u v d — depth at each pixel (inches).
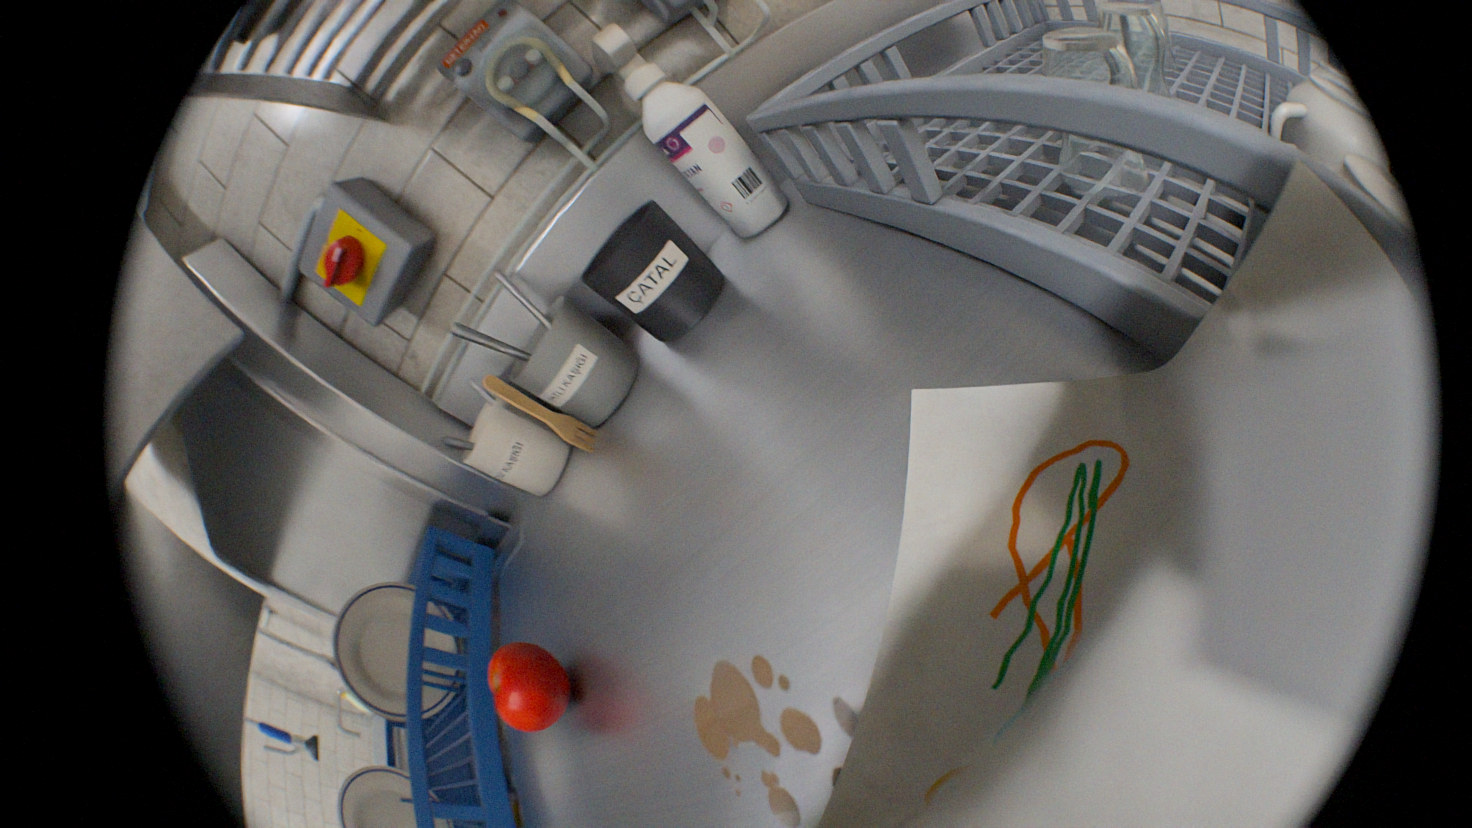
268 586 8.07
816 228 10.98
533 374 10.68
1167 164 3.84
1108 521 3.54
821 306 8.97
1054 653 3.24
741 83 11.25
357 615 9.34
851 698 4.49
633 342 15.13
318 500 9.58
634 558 8.67
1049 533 4.01
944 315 6.71
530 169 10.78
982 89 3.19
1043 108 2.69
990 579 4.24
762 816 3.95
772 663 5.45
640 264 10.21
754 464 7.81
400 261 8.30
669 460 9.63
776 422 8.01
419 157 7.95
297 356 6.74
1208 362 2.61
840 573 5.63
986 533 4.57
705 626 6.55
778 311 9.91
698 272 11.57
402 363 12.16
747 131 12.71
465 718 10.25
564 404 12.01
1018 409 5.03
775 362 8.96
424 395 13.31
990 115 3.48
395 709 7.72
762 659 5.56
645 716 6.17
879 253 8.67
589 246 13.18
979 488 4.92
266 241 4.52
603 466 11.72
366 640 9.09
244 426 5.30
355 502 11.01
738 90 11.42
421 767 5.16
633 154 11.65
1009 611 3.88
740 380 9.43
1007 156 6.86
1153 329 3.54
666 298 11.23
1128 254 4.60
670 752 5.43
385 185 7.68
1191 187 3.38
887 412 6.53
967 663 3.85
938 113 4.23
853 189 8.76
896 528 5.46
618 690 6.90
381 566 13.55
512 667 6.46
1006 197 7.01
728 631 6.22
